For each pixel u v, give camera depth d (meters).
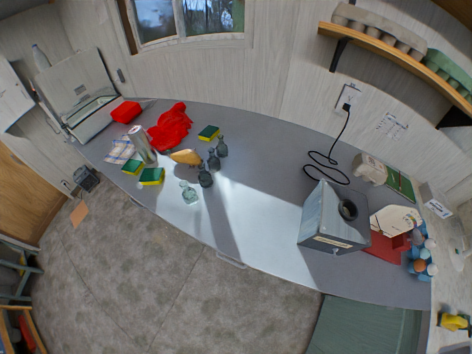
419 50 0.123
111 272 0.902
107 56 0.647
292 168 0.472
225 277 0.997
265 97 0.613
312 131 0.616
